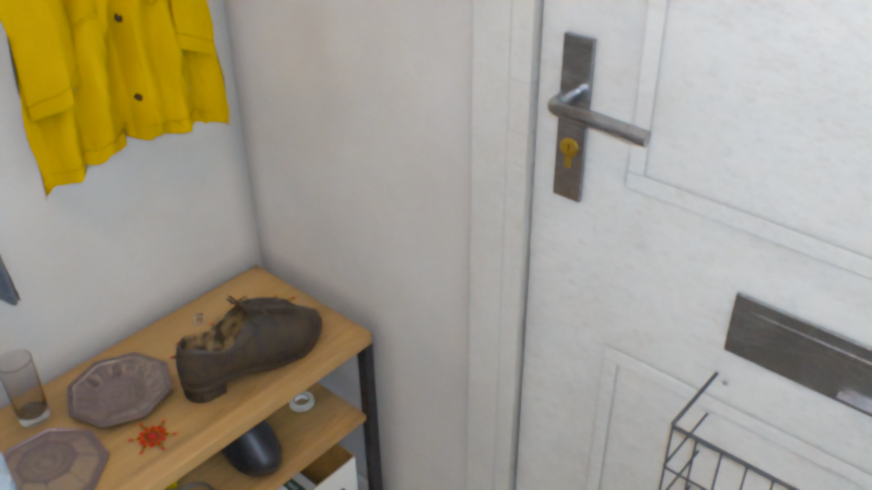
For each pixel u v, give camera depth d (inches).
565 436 52.20
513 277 48.15
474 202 47.61
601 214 42.76
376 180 53.37
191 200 60.03
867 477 38.71
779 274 37.47
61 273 54.12
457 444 60.29
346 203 56.56
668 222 40.25
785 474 42.06
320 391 65.80
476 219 48.10
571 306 46.99
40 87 45.21
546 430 53.18
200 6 51.17
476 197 47.32
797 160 34.62
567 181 42.93
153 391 54.71
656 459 47.75
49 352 55.55
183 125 52.38
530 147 43.57
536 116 42.92
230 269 65.33
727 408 42.53
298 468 59.69
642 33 36.83
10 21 43.20
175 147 57.34
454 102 45.94
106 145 48.98
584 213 43.47
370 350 60.44
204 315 61.46
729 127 36.02
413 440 64.05
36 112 46.01
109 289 57.42
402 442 65.26
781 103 34.03
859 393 37.02
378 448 66.08
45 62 44.42
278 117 57.47
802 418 39.94
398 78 48.03
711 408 43.23
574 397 50.09
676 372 43.97
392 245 55.19
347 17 48.64
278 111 57.17
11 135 48.32
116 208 55.53
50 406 53.92
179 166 58.17
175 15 49.04
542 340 49.79
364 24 47.95
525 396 53.10
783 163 35.09
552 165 43.50
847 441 38.80
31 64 44.54
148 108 50.45
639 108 38.40
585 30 38.69
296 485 71.34
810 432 39.97
